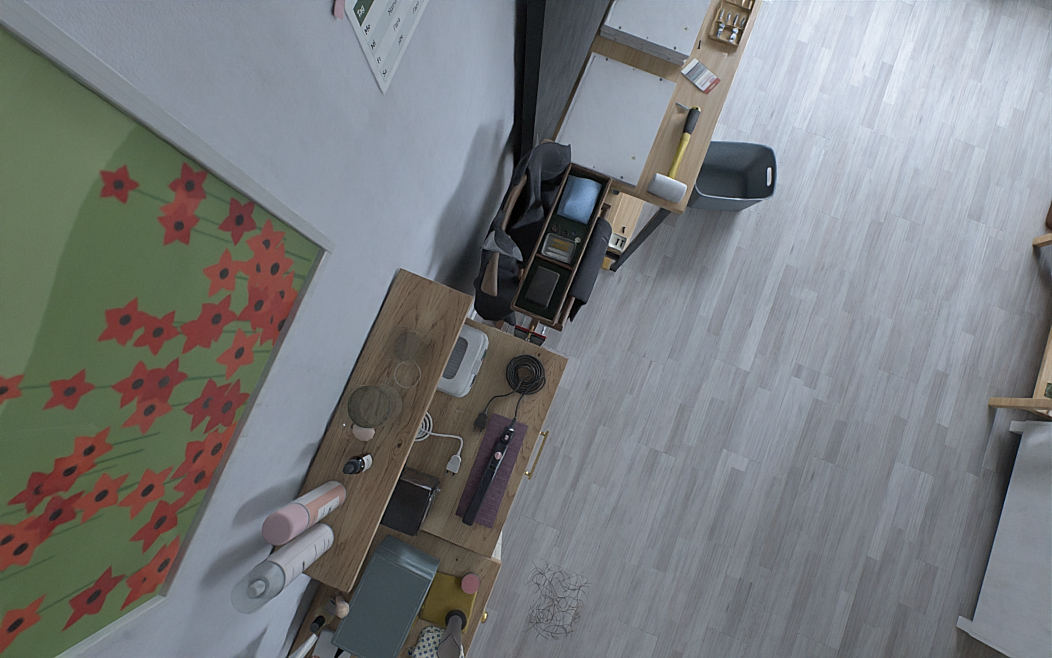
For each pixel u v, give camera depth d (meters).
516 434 1.192
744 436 1.983
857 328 2.042
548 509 1.943
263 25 0.343
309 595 1.163
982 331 2.043
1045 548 1.707
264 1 0.336
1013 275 2.074
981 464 1.973
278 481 0.698
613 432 1.982
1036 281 2.071
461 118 0.859
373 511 0.786
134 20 0.257
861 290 2.063
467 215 1.208
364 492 0.790
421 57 0.608
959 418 1.996
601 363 2.018
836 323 2.044
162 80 0.286
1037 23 2.225
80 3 0.230
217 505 0.551
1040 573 1.693
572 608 1.896
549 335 2.032
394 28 0.514
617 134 1.279
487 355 1.219
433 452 1.189
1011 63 2.199
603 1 1.661
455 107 0.805
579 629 1.886
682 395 2.003
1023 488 1.849
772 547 1.928
